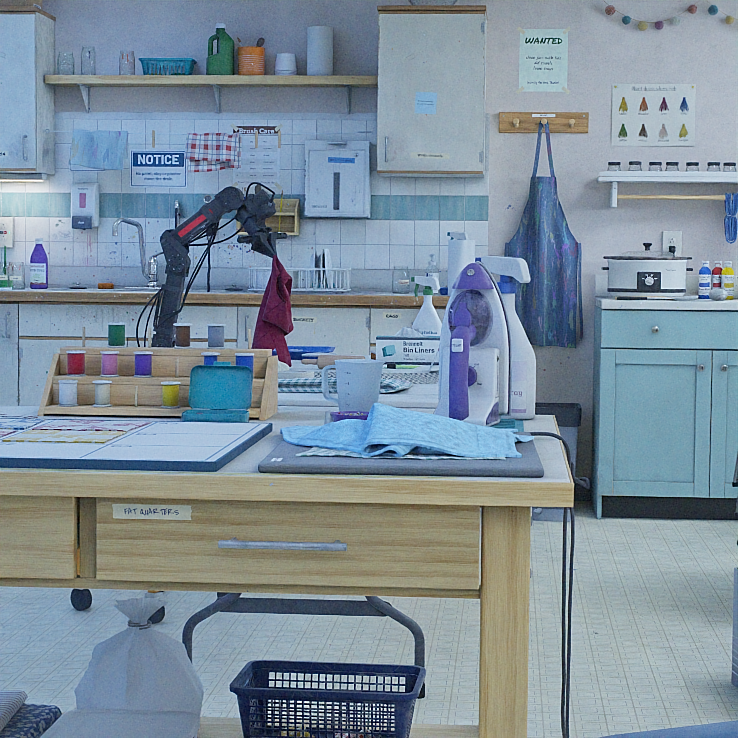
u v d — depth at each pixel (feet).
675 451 23.159
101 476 6.923
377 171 24.007
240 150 24.587
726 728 3.394
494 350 8.806
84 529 7.110
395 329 23.266
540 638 15.983
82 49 25.332
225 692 13.892
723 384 23.030
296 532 6.975
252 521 6.986
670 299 23.317
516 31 24.807
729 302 22.926
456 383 8.593
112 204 25.413
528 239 24.850
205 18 25.158
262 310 16.556
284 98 25.136
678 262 23.694
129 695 8.798
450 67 23.839
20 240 25.558
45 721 9.047
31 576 7.075
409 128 23.936
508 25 24.811
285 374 14.909
